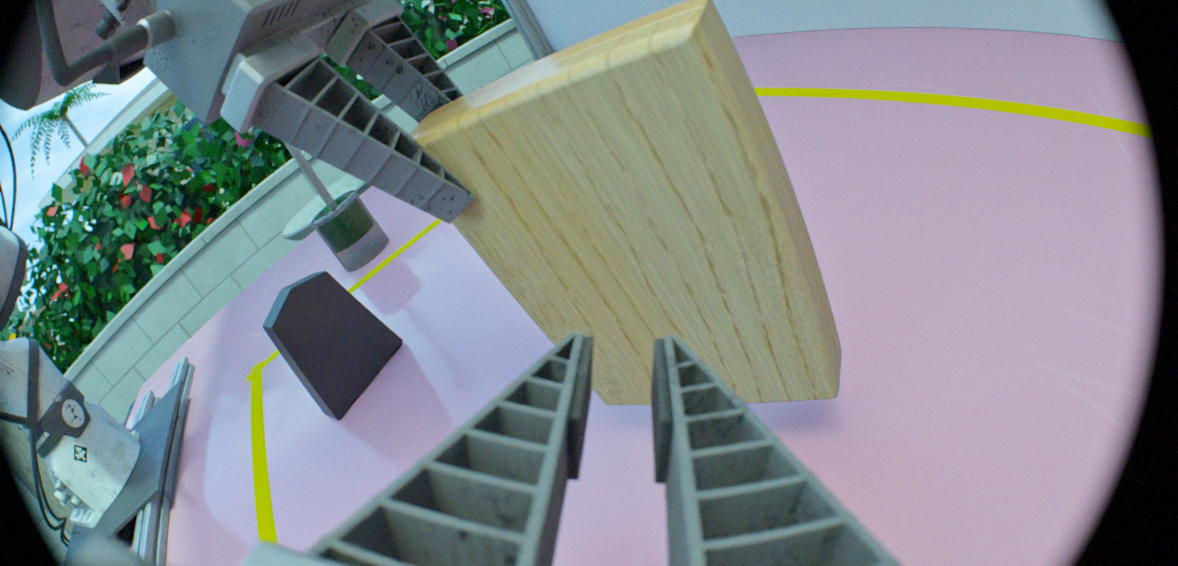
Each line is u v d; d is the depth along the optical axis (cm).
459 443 7.5
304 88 15.9
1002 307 20.5
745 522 6.3
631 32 12.9
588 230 16.8
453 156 16.5
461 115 15.6
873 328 24.7
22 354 36.5
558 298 20.0
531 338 39.0
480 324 43.9
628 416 28.6
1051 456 13.5
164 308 206.3
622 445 27.1
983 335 20.2
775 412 24.1
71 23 14.2
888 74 45.9
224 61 12.9
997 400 17.2
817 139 42.5
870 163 36.0
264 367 59.8
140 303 197.5
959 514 14.7
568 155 14.9
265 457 42.0
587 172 15.1
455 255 58.2
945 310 22.7
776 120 49.0
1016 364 17.8
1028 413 15.7
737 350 18.5
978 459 15.9
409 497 6.4
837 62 53.9
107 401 192.8
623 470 25.7
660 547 21.0
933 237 27.0
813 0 62.8
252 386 56.9
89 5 14.9
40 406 37.0
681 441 7.4
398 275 61.7
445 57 252.6
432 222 71.4
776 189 13.9
